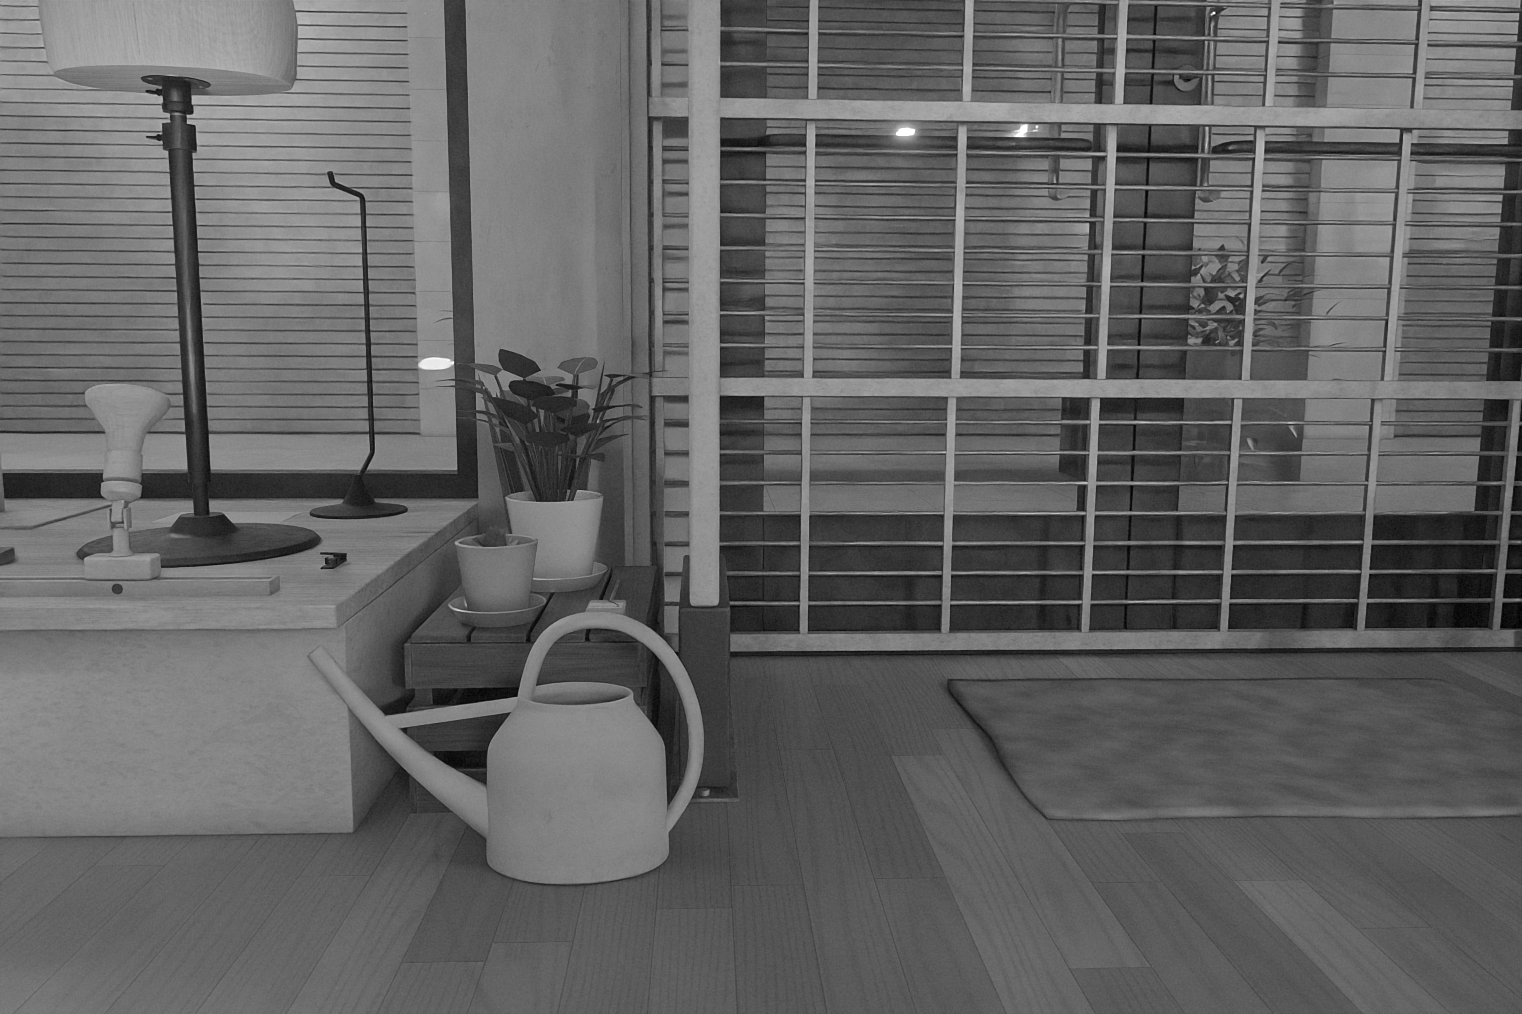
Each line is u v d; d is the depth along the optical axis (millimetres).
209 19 1586
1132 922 1261
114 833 1460
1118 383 2234
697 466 1551
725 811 1550
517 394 1698
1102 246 2203
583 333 2258
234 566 1635
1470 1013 1093
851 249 2181
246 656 1437
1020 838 1472
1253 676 2193
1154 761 1728
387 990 1120
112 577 1440
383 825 1499
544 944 1207
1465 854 1434
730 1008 1094
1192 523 2476
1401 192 2211
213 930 1231
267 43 1637
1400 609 2523
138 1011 1083
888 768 1710
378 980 1138
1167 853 1431
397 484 2331
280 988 1123
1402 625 2528
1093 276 2395
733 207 2342
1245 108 2148
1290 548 2493
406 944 1205
